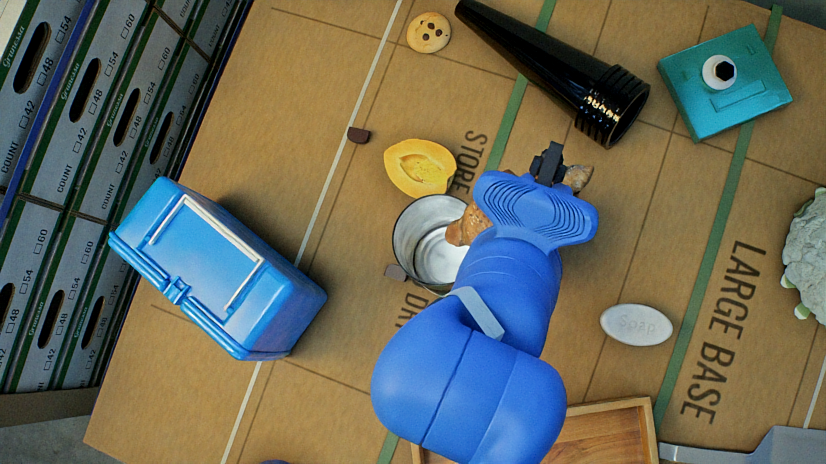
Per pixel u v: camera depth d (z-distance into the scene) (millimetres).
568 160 989
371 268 999
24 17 734
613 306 927
